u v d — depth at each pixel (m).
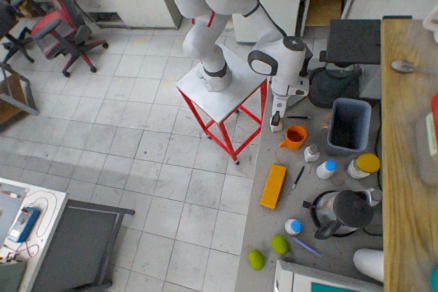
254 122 2.067
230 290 1.646
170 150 2.126
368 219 0.670
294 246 0.871
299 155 0.987
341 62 0.760
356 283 0.674
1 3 2.471
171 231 1.867
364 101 0.871
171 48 2.569
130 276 1.805
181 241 1.826
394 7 1.084
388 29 0.552
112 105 2.441
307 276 0.611
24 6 3.142
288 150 1.004
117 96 2.471
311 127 1.020
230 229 1.789
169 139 2.169
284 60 0.701
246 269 0.874
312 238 0.869
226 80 1.232
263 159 1.010
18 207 1.297
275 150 1.015
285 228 0.889
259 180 0.982
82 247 1.517
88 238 1.558
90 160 2.251
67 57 2.839
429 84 0.488
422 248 0.392
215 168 1.984
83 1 2.516
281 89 0.790
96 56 2.749
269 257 0.874
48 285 1.308
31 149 2.437
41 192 1.306
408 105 0.480
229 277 1.675
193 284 1.703
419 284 0.377
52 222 1.228
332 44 0.782
